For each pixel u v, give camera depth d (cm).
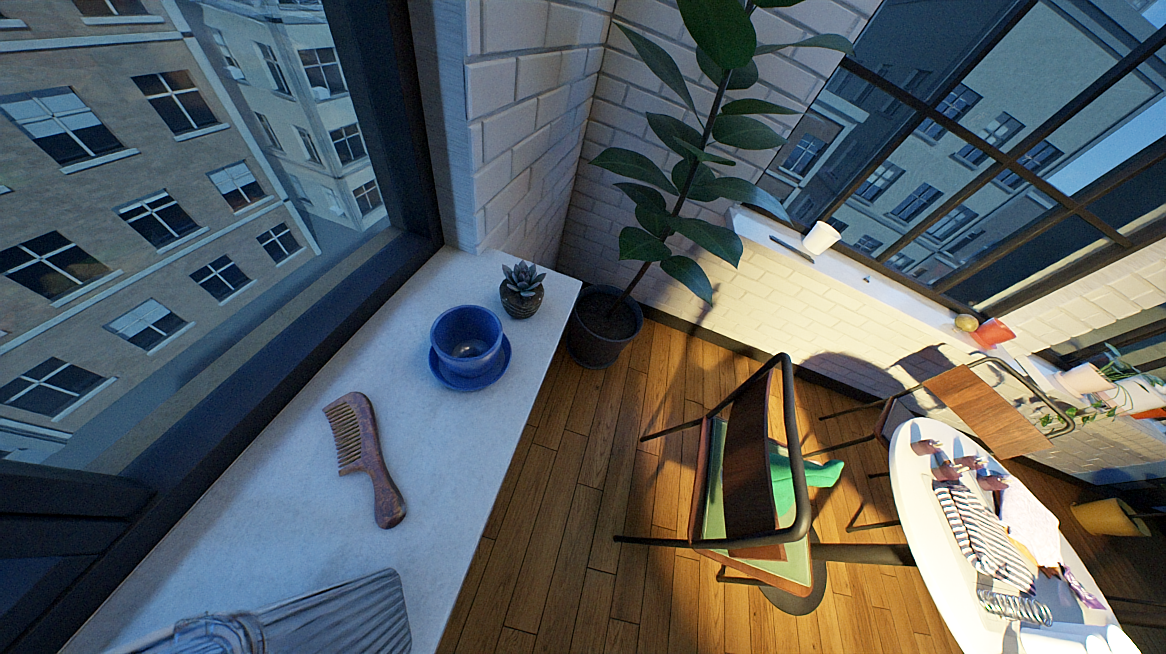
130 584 19.8
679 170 86.0
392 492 29.4
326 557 25.1
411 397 36.9
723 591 96.6
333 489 28.5
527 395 42.0
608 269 152.3
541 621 79.3
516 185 61.0
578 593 86.1
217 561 22.4
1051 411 148.3
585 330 115.9
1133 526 153.1
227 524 24.1
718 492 73.5
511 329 48.1
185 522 23.1
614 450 118.9
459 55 31.0
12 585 14.8
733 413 72.9
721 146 96.4
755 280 135.9
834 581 108.1
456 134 38.4
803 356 166.1
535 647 75.3
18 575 15.1
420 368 39.6
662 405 138.8
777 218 117.6
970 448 74.0
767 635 91.1
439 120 37.3
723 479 62.9
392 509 28.4
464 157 40.9
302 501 27.1
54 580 16.0
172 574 21.0
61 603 16.4
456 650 70.3
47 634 15.9
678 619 88.3
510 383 42.3
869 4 62.4
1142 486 206.4
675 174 85.0
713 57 52.0
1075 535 165.3
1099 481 191.3
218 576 21.9
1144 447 122.1
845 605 103.3
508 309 46.4
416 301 45.9
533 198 75.8
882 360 152.5
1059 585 53.1
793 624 95.1
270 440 29.2
